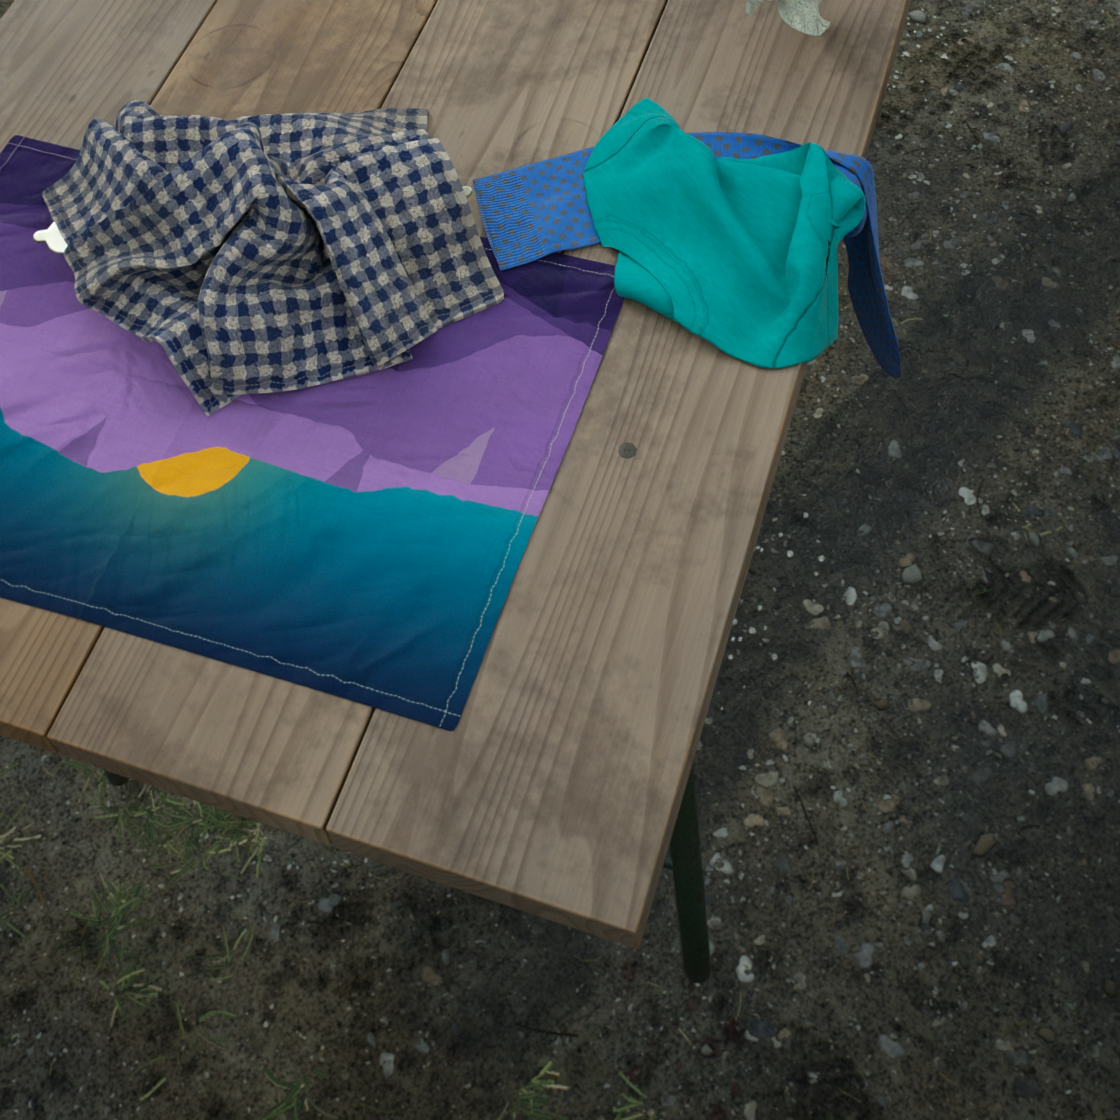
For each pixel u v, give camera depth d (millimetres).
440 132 1238
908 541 1809
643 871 876
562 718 935
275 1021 1569
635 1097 1491
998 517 1814
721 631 957
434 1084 1518
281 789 928
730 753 1682
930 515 1826
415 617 984
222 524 1041
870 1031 1503
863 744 1672
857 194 1119
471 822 903
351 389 1096
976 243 2056
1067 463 1847
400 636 978
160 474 1070
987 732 1665
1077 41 2253
